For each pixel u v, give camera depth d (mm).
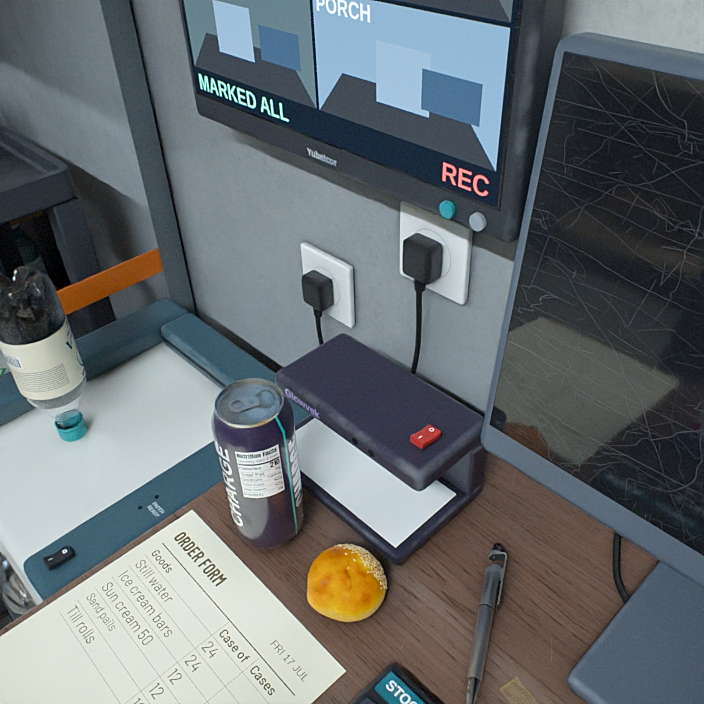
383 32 517
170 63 872
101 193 1238
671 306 416
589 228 436
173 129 943
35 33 1129
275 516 591
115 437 863
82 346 952
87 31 995
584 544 620
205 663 545
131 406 906
